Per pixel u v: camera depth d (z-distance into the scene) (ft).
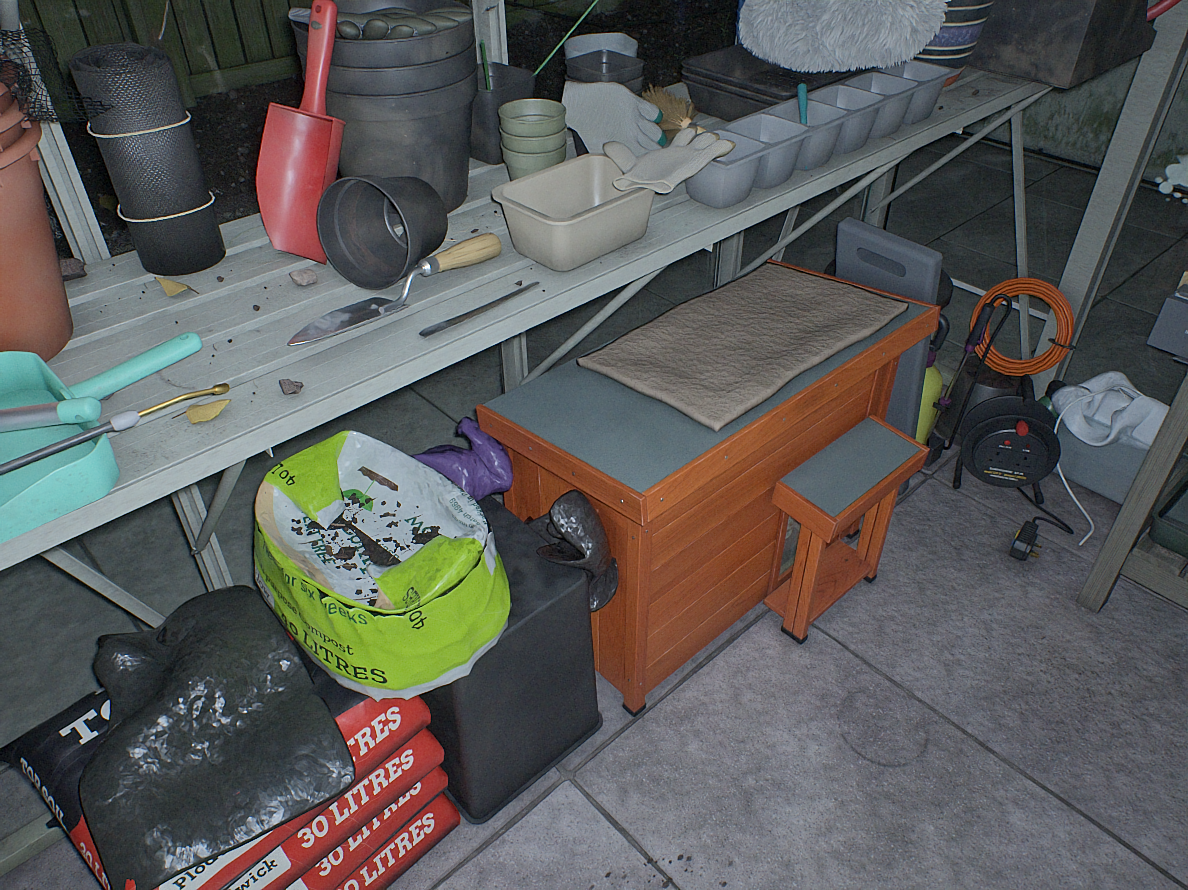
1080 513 7.150
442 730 4.899
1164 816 5.183
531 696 4.947
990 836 5.084
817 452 5.820
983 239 10.942
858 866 4.949
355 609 3.939
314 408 2.987
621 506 4.468
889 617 6.318
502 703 4.779
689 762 5.438
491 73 4.699
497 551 4.568
